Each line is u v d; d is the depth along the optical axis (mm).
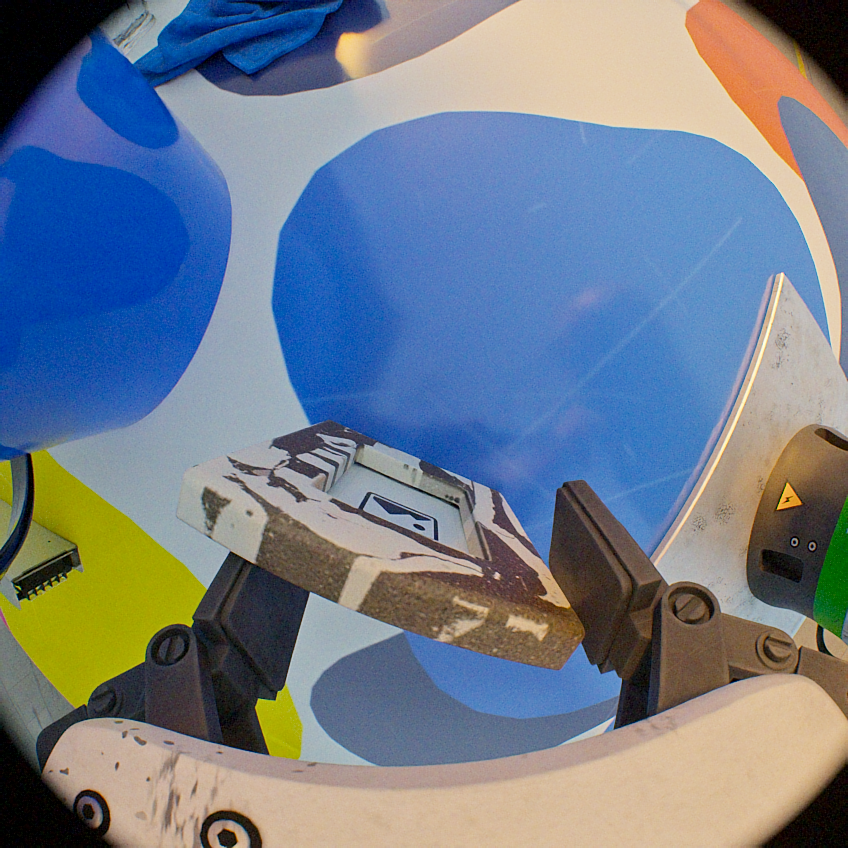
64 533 182
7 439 66
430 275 167
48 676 213
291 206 161
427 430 176
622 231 165
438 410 175
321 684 196
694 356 173
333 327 170
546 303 169
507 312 170
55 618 195
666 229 164
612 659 58
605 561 60
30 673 492
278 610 72
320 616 188
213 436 175
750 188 158
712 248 165
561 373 174
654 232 164
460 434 177
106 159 57
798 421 170
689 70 142
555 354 173
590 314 170
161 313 124
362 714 199
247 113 150
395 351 172
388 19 140
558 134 157
